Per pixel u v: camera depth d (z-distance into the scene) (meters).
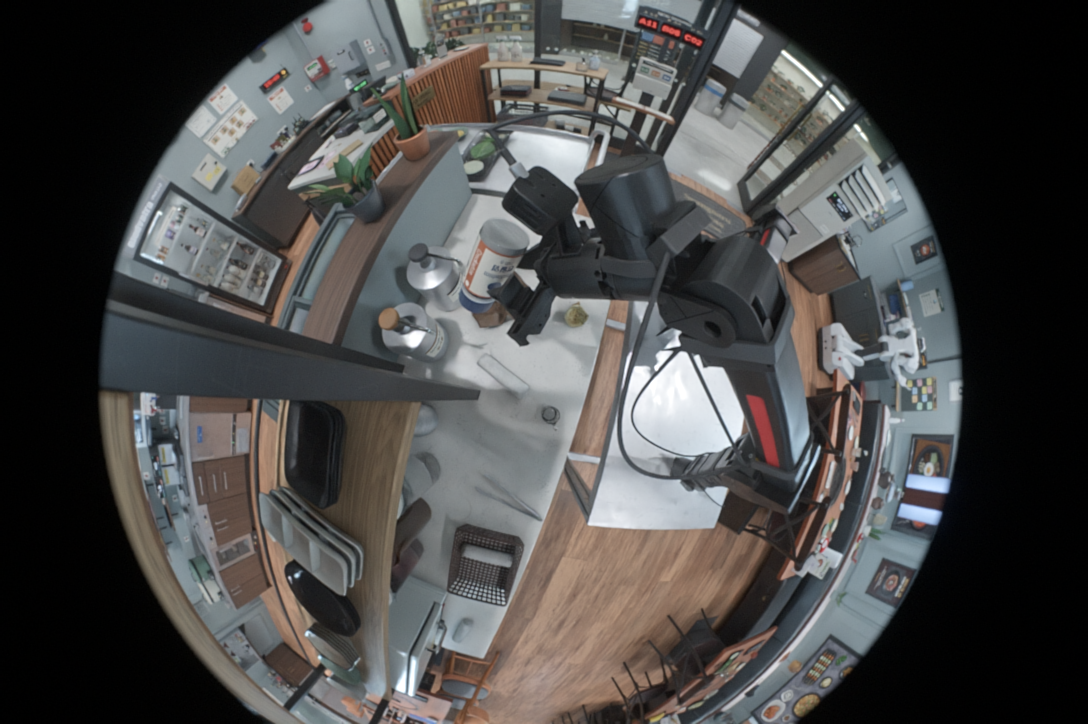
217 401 0.977
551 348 0.597
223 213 0.630
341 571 0.188
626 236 0.128
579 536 1.422
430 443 0.581
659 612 1.349
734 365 0.129
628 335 0.591
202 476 0.709
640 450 0.560
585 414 1.479
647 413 0.567
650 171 0.091
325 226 0.685
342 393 0.136
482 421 0.585
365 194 0.309
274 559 1.347
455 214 0.606
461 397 0.444
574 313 0.574
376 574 0.232
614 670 1.277
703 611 1.282
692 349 0.148
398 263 0.465
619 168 0.104
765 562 1.351
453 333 0.600
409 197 0.387
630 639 1.325
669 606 1.352
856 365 1.100
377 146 0.715
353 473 0.243
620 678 1.256
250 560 1.076
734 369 0.136
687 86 0.650
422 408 0.536
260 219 1.012
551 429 0.584
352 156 0.650
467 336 0.600
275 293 1.498
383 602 0.231
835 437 0.716
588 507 0.582
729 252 0.102
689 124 1.755
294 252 1.595
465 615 0.540
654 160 0.092
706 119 1.802
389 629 0.314
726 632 1.122
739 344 0.109
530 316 0.212
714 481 0.326
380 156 0.780
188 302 0.061
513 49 0.632
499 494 0.572
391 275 0.459
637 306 0.586
